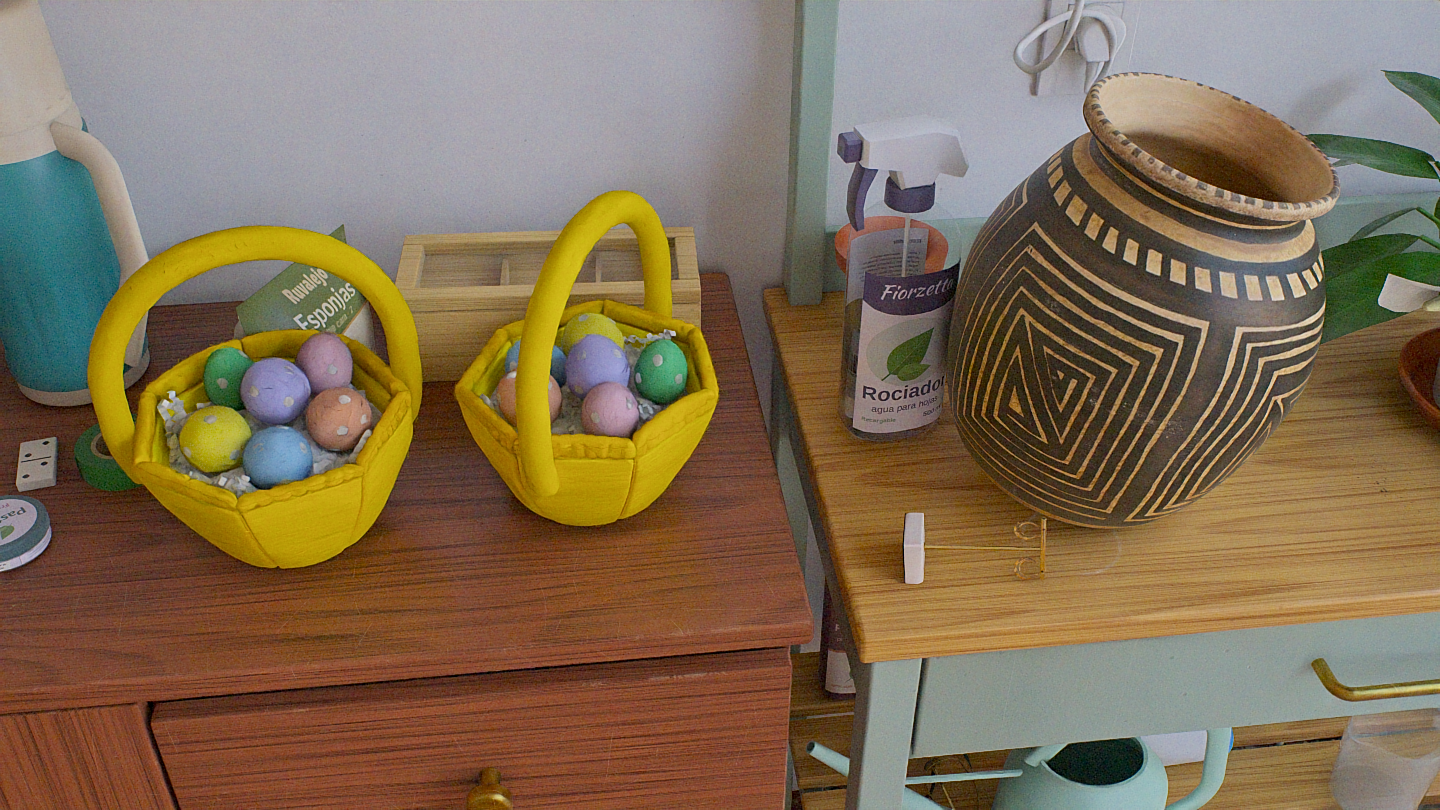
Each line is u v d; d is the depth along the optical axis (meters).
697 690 0.887
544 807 0.938
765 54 1.094
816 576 1.443
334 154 1.099
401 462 0.895
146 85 1.048
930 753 0.972
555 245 0.811
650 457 0.861
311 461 0.855
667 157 1.137
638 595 0.875
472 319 1.025
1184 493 0.880
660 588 0.880
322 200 1.122
